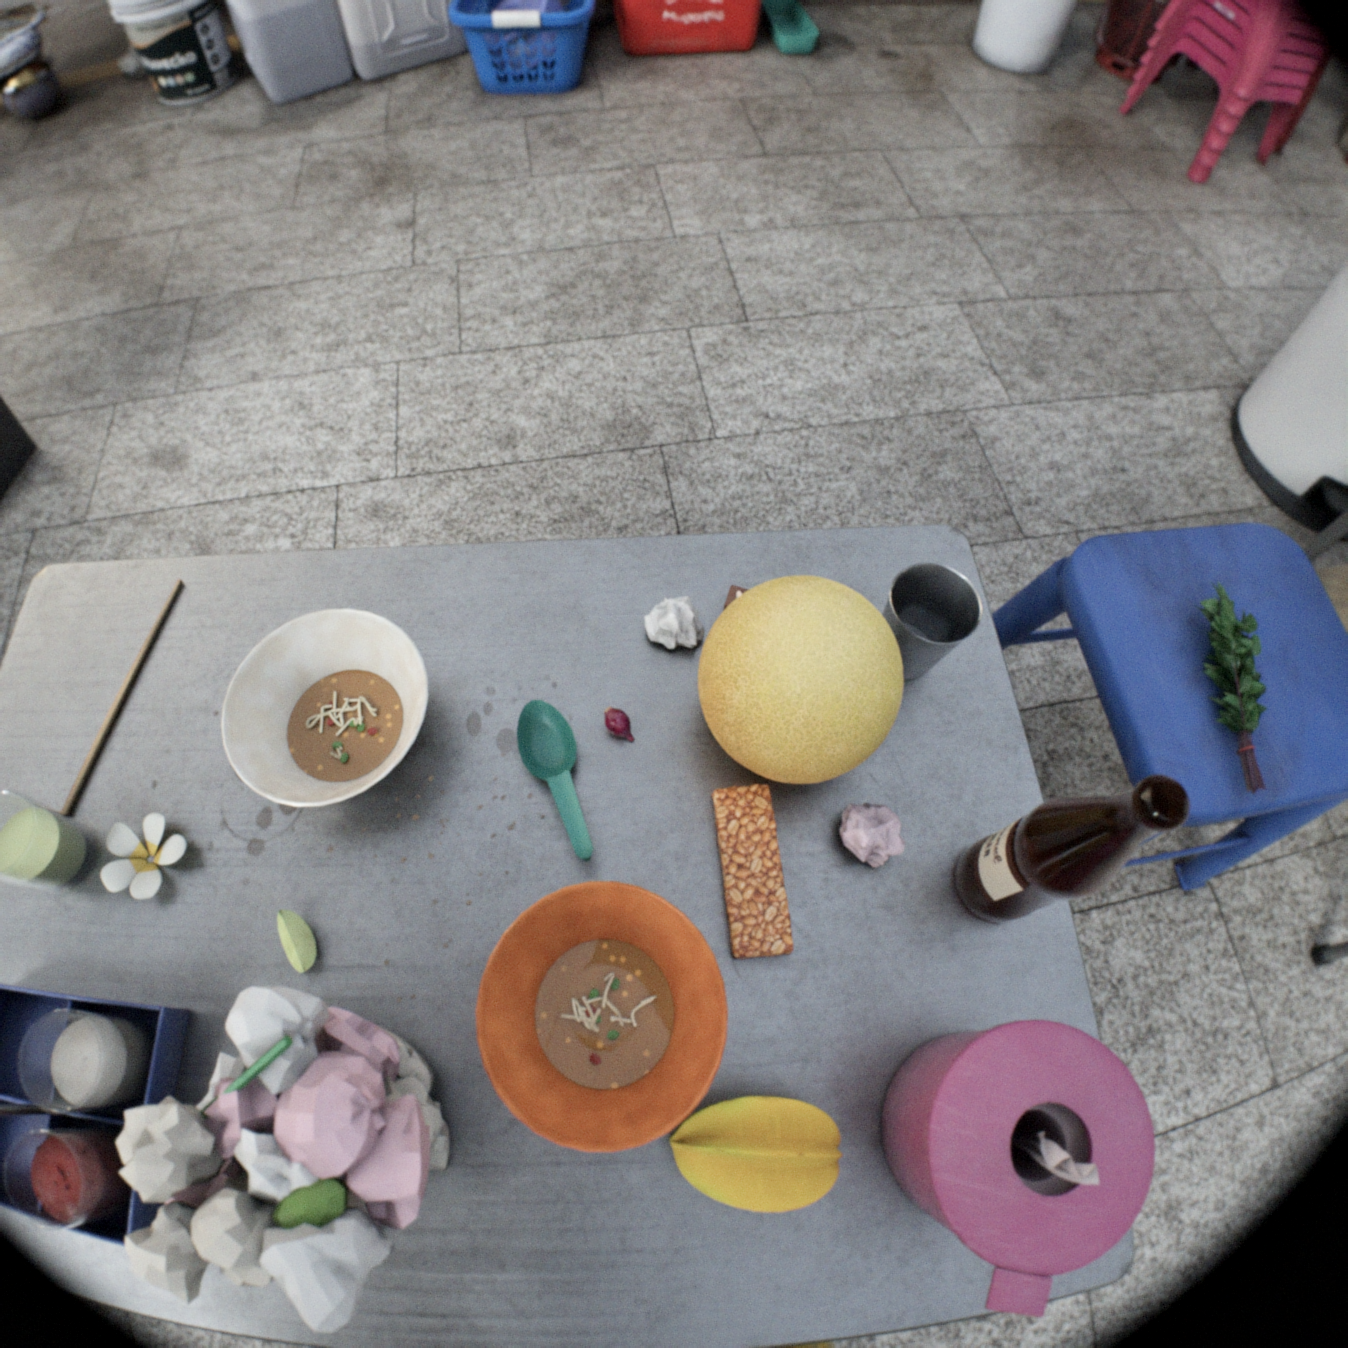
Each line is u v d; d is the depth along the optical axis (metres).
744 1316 0.424
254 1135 0.347
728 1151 0.424
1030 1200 0.358
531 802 0.590
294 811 0.587
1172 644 0.736
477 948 0.538
